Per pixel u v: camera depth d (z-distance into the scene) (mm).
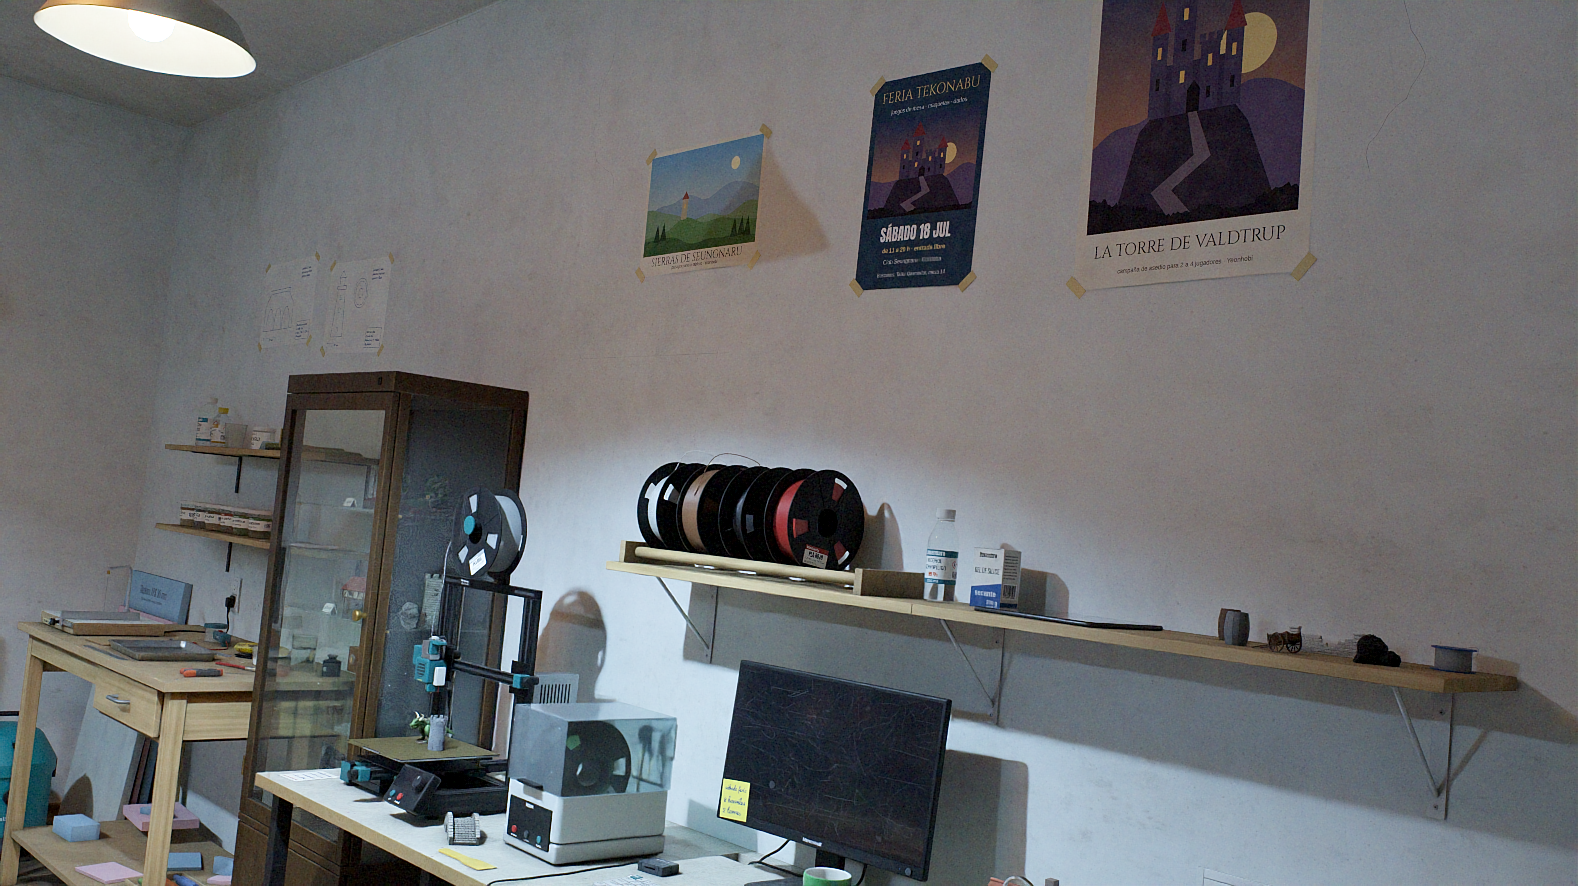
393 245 4237
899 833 2322
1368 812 1906
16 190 5284
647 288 3258
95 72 5069
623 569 2816
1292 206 2086
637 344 3263
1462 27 1929
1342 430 1992
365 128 4471
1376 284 1979
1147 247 2263
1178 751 2126
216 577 4968
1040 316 2409
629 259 3324
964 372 2521
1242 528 2089
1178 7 2270
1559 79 1829
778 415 2876
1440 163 1931
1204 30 2228
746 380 2962
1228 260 2152
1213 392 2149
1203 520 2138
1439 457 1889
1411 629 1891
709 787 2906
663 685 3054
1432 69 1954
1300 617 2008
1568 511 1764
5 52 4946
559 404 3476
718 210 3091
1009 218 2483
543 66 3709
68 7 2183
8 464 5284
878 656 2599
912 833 2304
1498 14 1896
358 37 4364
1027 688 2344
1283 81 2118
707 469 2785
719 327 3048
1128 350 2271
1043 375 2391
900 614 2570
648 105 3336
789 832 2487
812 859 2666
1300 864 1968
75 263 5430
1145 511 2214
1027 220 2453
